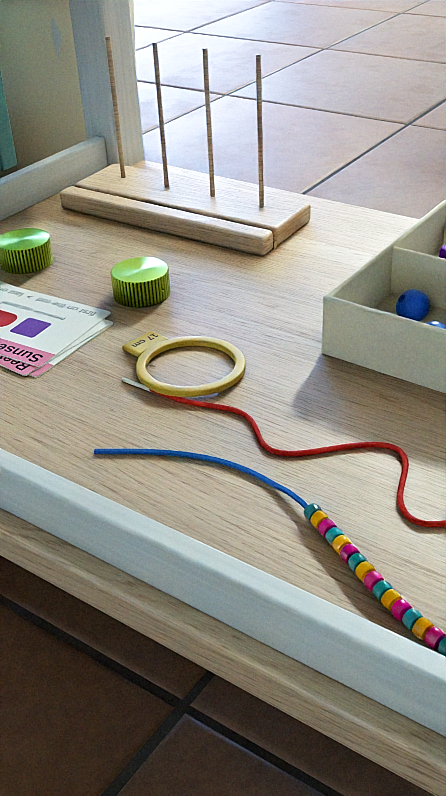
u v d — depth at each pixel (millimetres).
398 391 514
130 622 402
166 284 613
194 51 1732
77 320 593
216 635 374
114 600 401
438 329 492
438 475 452
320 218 717
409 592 389
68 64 1009
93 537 406
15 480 422
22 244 657
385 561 405
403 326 504
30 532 431
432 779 328
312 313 593
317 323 582
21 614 577
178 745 492
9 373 549
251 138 1304
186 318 595
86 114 813
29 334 581
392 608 374
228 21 1929
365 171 1177
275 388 523
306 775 476
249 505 440
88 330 583
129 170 780
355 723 339
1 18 965
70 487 411
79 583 412
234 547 417
